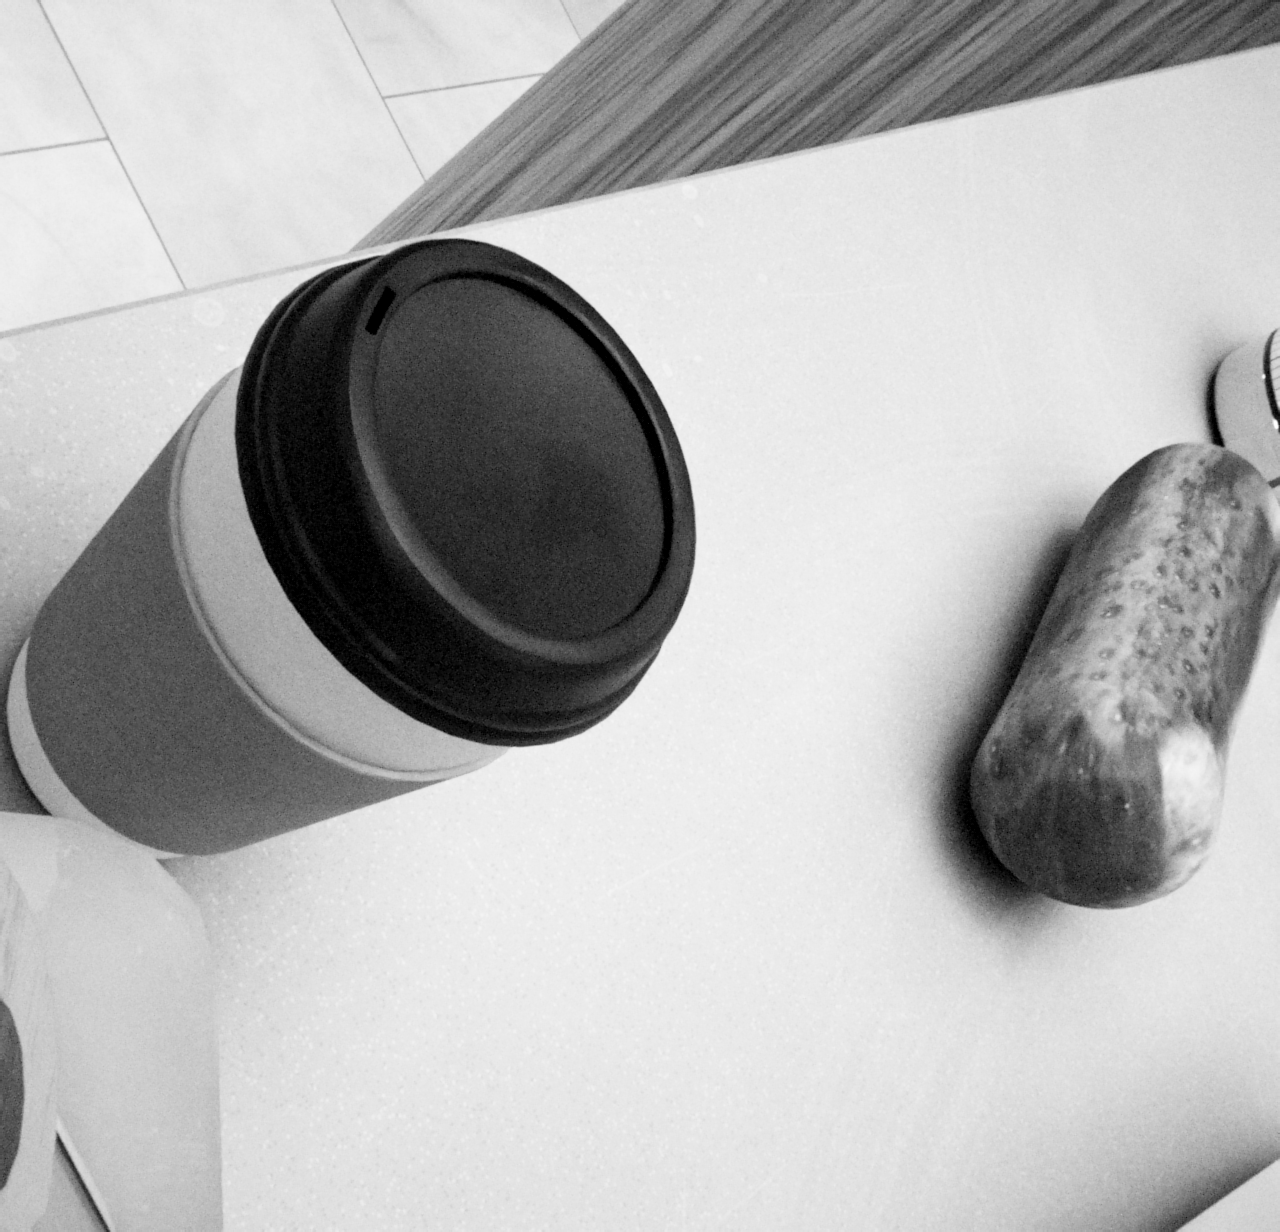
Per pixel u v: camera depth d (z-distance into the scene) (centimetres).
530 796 36.5
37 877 10.5
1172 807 41.1
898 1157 39.5
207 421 24.6
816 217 49.6
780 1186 37.1
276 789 26.1
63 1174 9.4
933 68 94.0
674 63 105.1
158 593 24.8
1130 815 41.0
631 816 38.0
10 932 8.6
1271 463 57.9
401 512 22.3
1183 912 49.2
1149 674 42.3
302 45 170.6
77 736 27.6
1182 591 44.7
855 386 48.1
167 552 24.5
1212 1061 47.7
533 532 24.0
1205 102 67.8
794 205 49.2
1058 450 53.2
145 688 25.8
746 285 46.7
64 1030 10.2
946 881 43.6
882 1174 39.0
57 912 10.4
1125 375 57.2
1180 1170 45.4
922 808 43.9
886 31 94.9
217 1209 11.0
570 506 24.6
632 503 25.5
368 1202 31.3
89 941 10.4
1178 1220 44.6
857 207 51.0
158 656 25.2
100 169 151.2
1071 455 53.6
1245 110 69.9
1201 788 41.5
